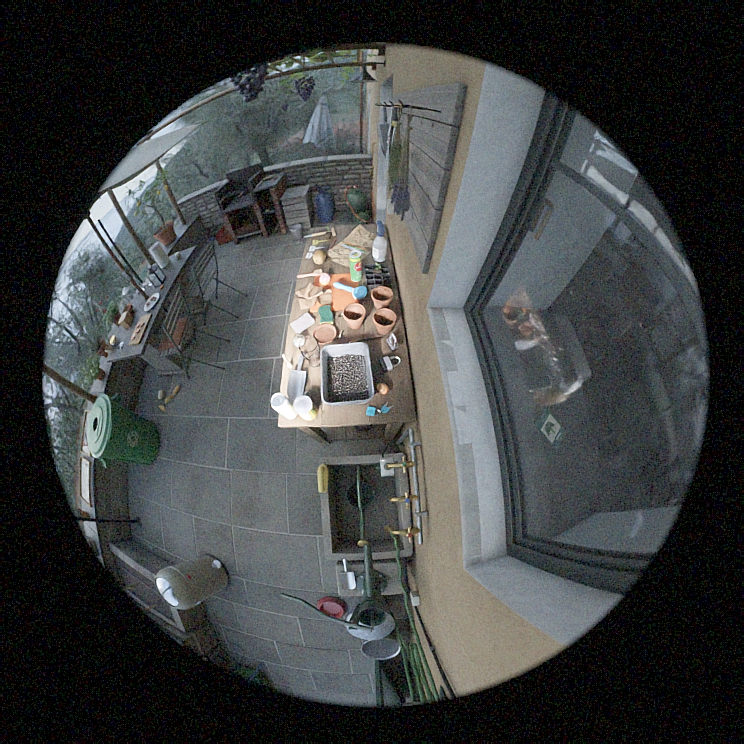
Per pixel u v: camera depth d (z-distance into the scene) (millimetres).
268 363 1994
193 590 726
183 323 1574
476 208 416
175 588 617
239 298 2333
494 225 454
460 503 517
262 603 1097
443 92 217
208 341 2089
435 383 708
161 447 1586
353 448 1715
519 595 233
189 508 1389
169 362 1728
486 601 278
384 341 1110
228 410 1794
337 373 1011
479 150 279
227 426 1738
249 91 145
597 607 88
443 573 557
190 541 1250
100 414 940
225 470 1578
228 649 711
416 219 662
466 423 602
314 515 1489
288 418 923
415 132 467
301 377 1018
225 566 1209
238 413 1788
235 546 1309
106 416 953
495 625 215
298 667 756
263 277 2470
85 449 930
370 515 1347
